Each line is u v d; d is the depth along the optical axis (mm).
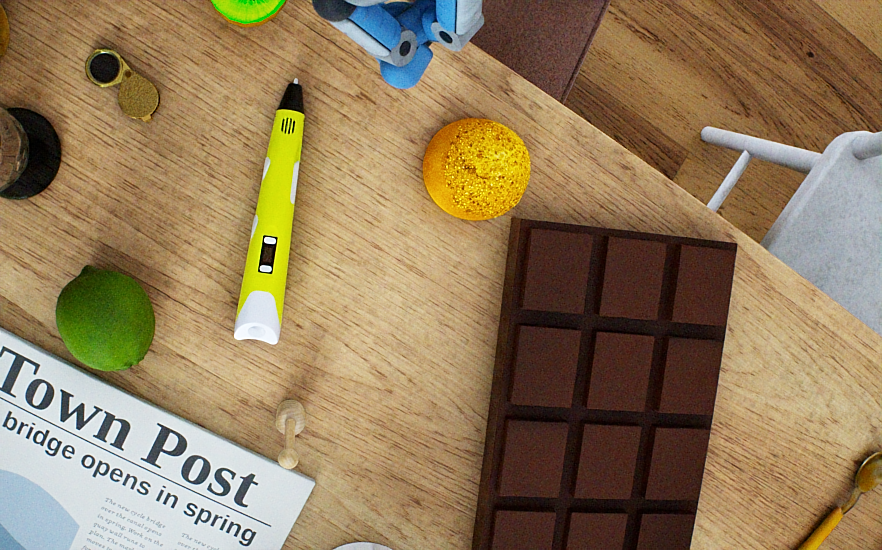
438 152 572
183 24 560
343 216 591
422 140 594
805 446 671
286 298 591
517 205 610
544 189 612
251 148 576
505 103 601
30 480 567
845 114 1460
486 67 596
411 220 599
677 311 599
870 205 984
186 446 582
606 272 587
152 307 550
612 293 590
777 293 651
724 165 1431
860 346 670
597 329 601
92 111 556
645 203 625
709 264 600
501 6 888
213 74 567
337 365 602
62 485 571
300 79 576
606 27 1371
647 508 623
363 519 617
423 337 609
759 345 654
